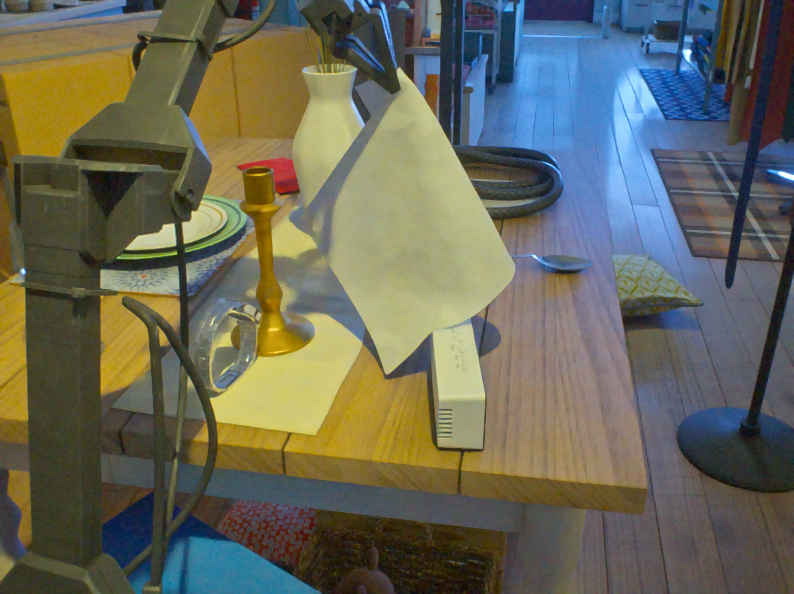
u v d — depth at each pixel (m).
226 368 0.780
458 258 0.733
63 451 0.476
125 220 0.458
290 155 1.466
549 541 0.708
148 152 0.510
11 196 1.635
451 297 0.745
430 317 0.750
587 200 1.223
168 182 0.485
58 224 0.449
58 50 1.710
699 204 3.339
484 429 0.644
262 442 0.672
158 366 0.475
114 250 0.464
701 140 4.294
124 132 0.513
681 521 1.614
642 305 2.350
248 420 0.699
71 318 0.458
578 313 0.881
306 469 0.668
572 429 0.685
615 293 0.926
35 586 0.495
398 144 0.725
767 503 1.658
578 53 6.949
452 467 0.640
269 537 1.496
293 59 1.912
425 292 0.760
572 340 0.826
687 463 1.784
